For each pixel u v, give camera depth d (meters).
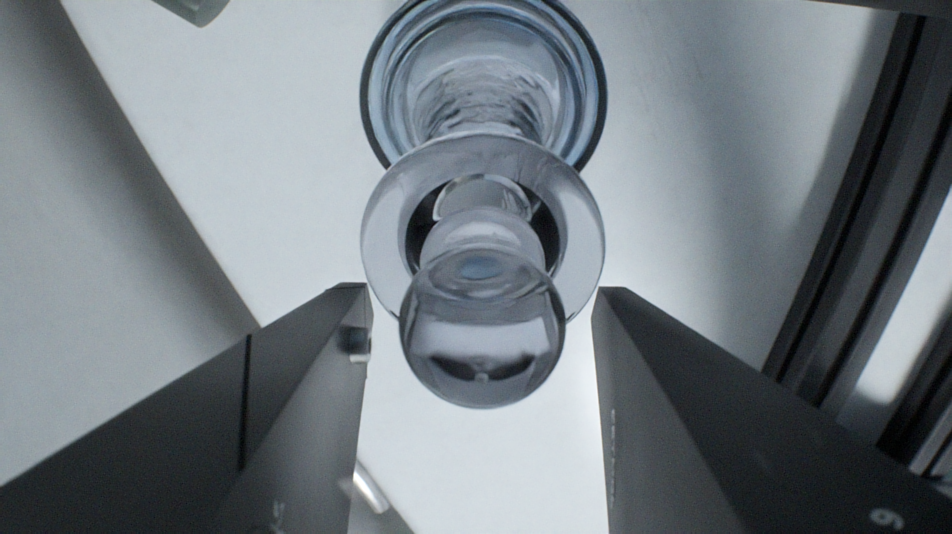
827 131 0.305
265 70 0.301
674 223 0.333
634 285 0.351
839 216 0.314
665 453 0.071
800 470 0.055
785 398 0.070
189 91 0.306
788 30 0.283
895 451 0.388
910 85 0.262
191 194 0.333
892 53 0.277
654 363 0.082
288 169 0.325
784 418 0.065
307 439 0.078
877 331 0.313
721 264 0.343
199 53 0.297
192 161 0.324
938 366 0.355
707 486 0.057
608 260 0.344
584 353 0.373
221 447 0.059
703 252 0.340
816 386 0.331
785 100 0.299
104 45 0.295
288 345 0.087
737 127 0.307
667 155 0.316
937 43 0.243
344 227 0.340
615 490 0.097
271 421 0.065
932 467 0.367
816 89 0.296
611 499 0.099
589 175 0.322
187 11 0.178
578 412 0.394
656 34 0.288
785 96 0.298
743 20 0.282
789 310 0.353
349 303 0.107
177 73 0.302
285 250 0.347
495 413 0.396
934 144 0.271
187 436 0.061
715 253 0.340
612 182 0.323
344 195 0.331
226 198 0.334
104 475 0.052
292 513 0.071
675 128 0.309
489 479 0.423
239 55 0.298
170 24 0.290
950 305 0.352
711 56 0.291
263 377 0.076
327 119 0.312
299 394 0.075
